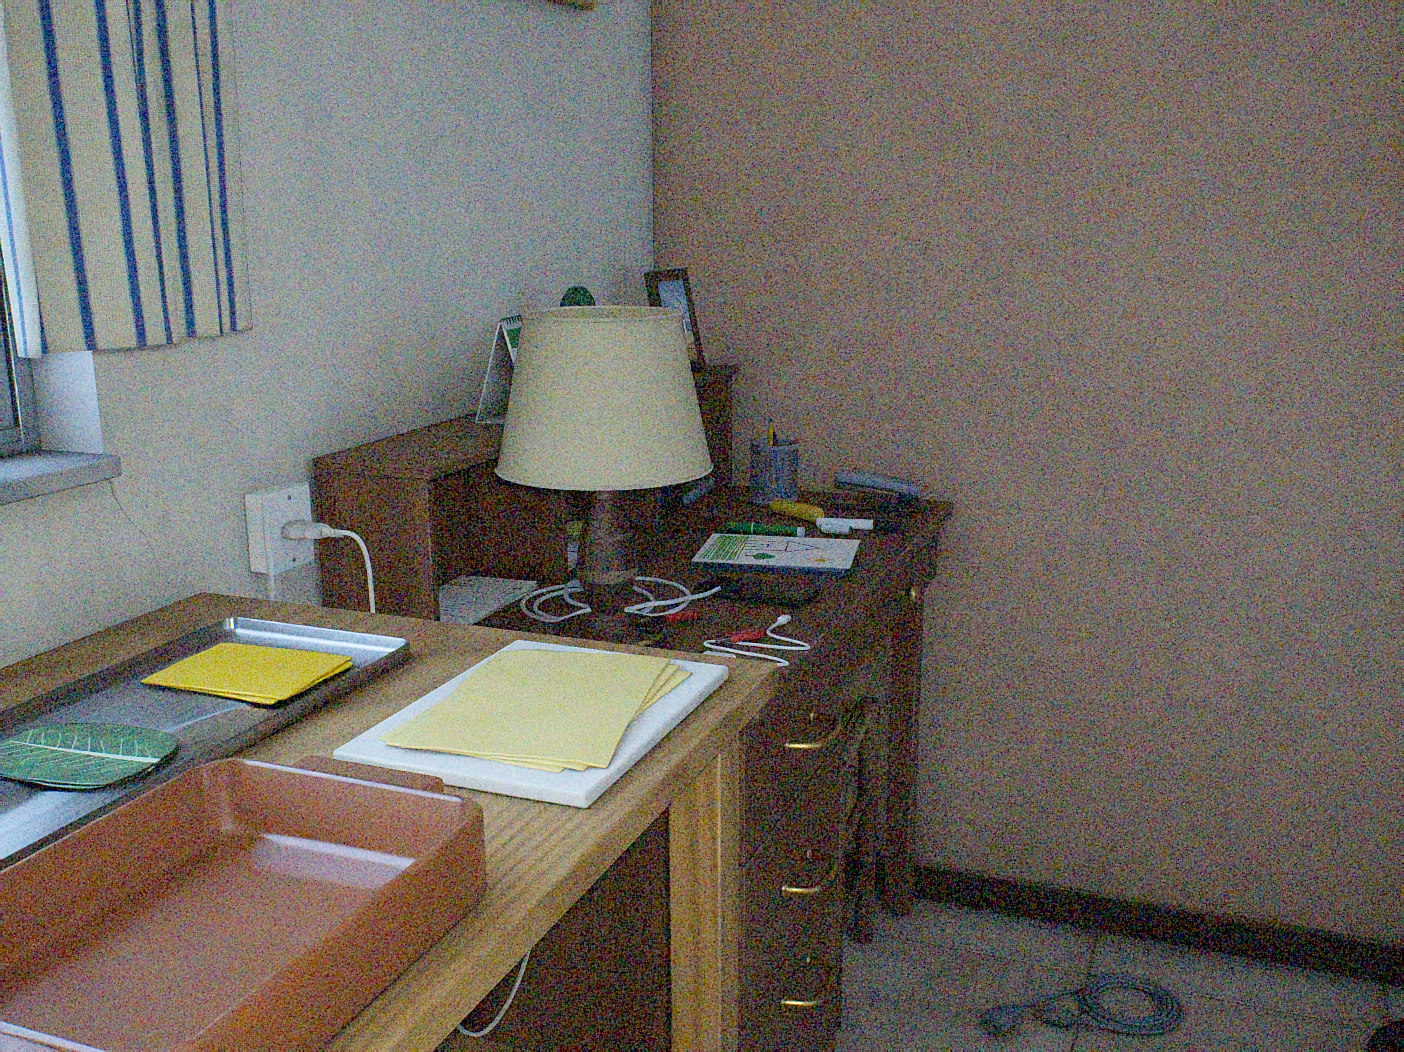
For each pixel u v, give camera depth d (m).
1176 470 2.179
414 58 1.692
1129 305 2.149
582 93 2.116
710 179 2.352
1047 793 2.379
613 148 2.233
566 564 1.842
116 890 0.776
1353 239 2.014
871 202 2.260
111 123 1.077
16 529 1.195
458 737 0.977
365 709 1.078
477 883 0.770
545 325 1.435
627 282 2.328
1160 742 2.286
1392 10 1.931
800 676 1.537
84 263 1.089
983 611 2.348
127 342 1.113
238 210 1.238
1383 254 2.004
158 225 1.117
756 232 2.344
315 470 1.556
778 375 2.387
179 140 1.159
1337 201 2.010
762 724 1.486
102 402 1.274
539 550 1.844
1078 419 2.217
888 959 2.312
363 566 1.562
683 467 1.463
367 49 1.602
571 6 2.047
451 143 1.785
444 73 1.756
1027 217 2.175
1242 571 2.177
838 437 2.372
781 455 2.267
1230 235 2.073
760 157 2.312
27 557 1.208
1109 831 2.353
